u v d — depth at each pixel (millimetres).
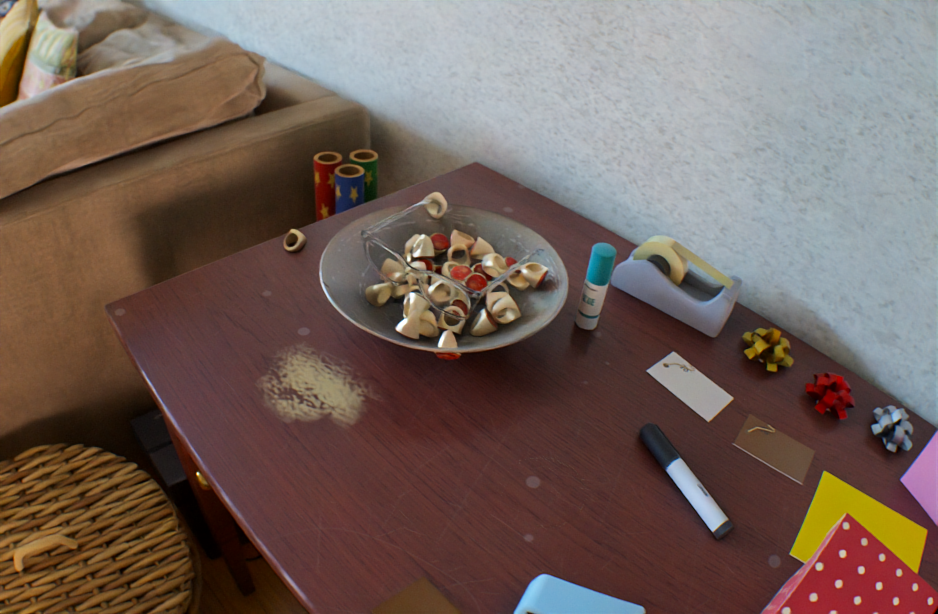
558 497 451
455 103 996
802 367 557
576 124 818
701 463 466
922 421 451
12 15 1608
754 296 663
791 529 385
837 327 569
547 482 465
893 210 477
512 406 541
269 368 579
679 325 632
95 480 784
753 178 624
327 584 386
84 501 745
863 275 527
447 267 660
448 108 1013
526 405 541
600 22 728
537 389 559
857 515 376
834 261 557
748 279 665
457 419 529
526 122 890
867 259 518
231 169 953
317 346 608
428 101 1046
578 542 412
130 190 851
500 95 912
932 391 457
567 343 613
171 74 939
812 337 602
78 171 865
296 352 599
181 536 720
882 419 448
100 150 835
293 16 1294
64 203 793
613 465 476
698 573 370
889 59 434
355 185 942
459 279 624
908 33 403
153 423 984
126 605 615
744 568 364
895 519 356
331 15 1183
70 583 624
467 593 379
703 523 411
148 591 640
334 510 444
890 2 409
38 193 805
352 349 605
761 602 332
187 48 1053
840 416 475
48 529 693
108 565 663
